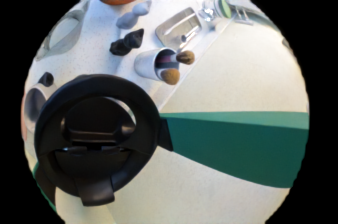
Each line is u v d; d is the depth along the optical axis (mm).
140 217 189
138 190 230
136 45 146
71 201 153
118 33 198
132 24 179
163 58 237
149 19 224
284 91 146
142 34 147
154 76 218
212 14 270
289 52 126
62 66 145
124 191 246
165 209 179
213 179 170
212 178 172
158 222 167
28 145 92
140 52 260
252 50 244
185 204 169
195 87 294
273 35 198
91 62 191
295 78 117
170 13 247
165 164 233
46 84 96
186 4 255
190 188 182
